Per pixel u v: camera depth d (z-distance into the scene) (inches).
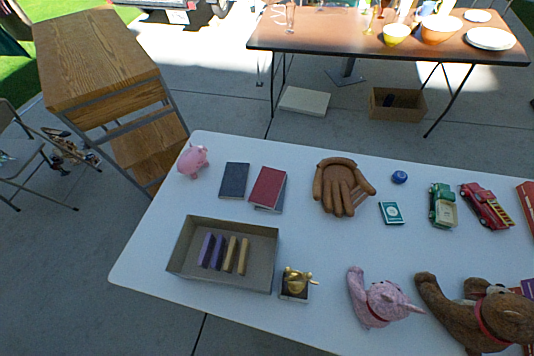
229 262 27.39
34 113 98.23
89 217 67.79
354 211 31.29
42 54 46.46
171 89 103.64
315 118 86.79
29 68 117.83
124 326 51.37
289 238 31.55
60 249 62.65
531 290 23.66
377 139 78.96
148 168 64.54
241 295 27.80
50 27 53.91
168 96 47.21
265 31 68.19
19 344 50.68
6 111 54.58
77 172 78.10
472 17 63.61
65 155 76.17
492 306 19.42
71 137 88.42
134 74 40.64
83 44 48.24
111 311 53.24
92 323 52.14
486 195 31.05
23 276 59.14
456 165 70.96
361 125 83.29
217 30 135.52
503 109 83.62
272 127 85.27
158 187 69.57
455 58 54.03
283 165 38.87
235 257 30.26
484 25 61.78
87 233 64.86
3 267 60.79
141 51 45.39
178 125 61.56
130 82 40.73
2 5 75.02
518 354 23.38
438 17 57.93
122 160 55.43
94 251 61.71
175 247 27.50
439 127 80.50
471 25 62.24
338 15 71.46
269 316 26.38
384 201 33.13
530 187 31.64
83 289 56.38
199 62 115.56
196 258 30.55
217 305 27.33
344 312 26.20
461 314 21.38
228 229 32.05
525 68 96.51
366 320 23.26
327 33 65.19
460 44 57.29
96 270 58.79
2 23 85.41
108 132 61.53
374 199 34.22
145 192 62.27
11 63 122.07
